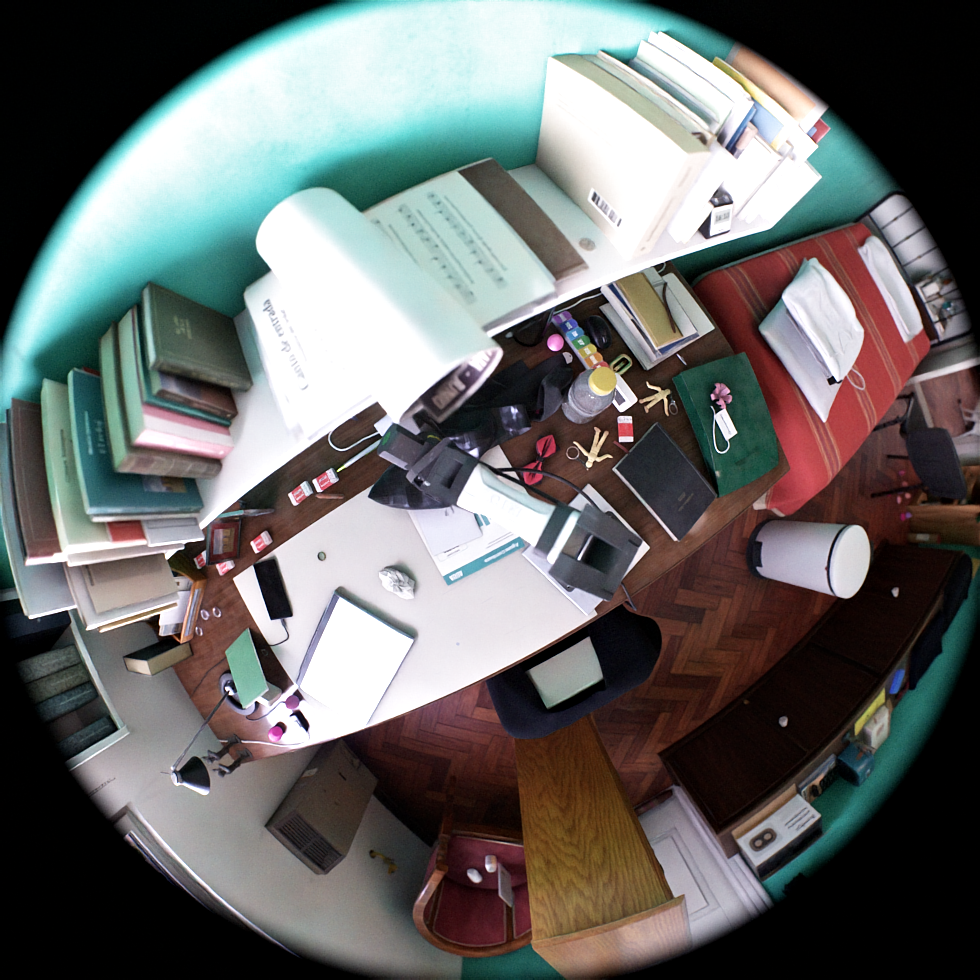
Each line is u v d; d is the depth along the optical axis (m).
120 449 0.227
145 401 0.237
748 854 0.706
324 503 0.858
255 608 0.845
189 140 0.141
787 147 0.222
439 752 1.542
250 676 0.773
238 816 0.726
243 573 0.849
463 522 0.843
